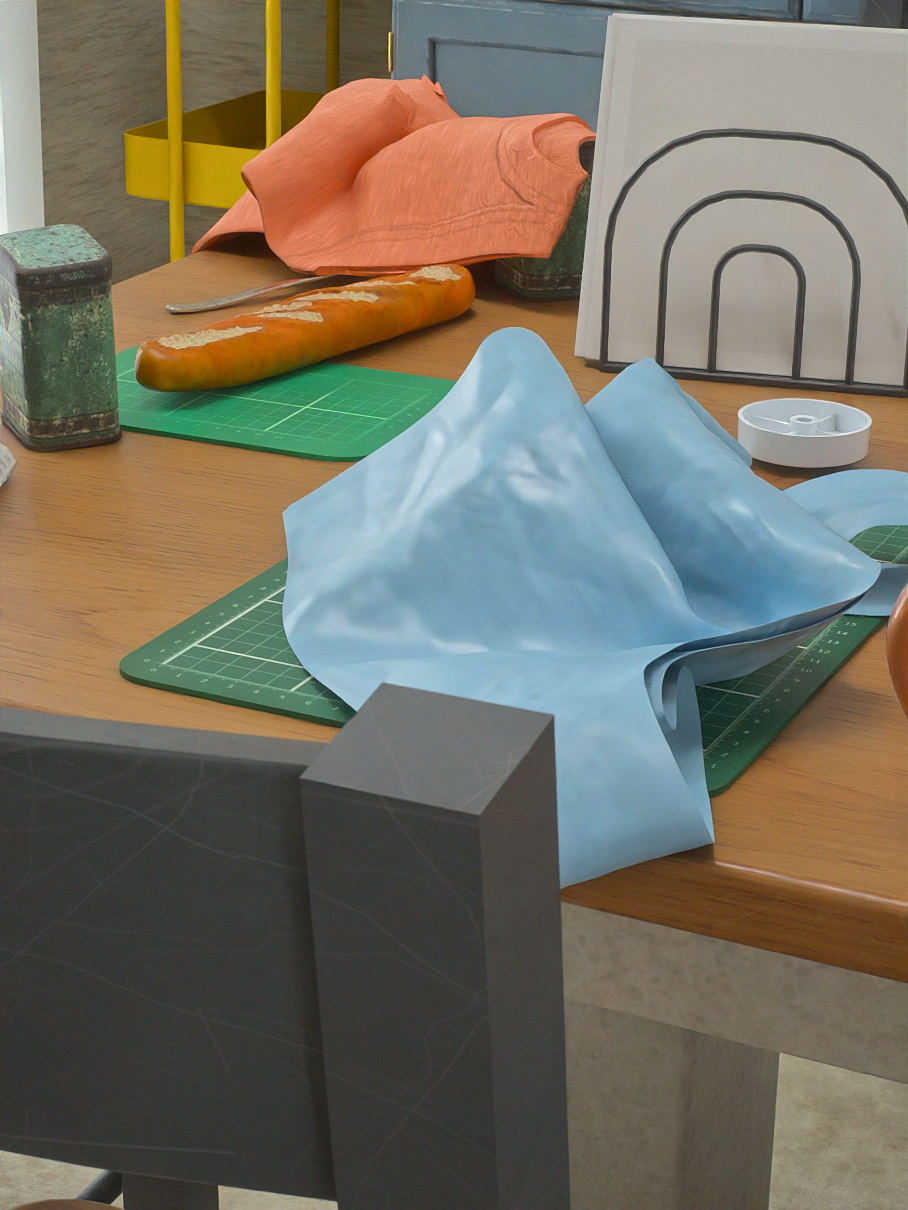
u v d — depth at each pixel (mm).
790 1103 2090
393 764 433
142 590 978
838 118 1242
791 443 1112
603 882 795
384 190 1412
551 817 452
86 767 448
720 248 1255
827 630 946
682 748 839
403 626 920
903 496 979
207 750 447
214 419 1173
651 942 854
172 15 3225
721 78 1254
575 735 778
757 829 798
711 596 921
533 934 453
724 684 898
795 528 890
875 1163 2012
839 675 914
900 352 1237
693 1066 1291
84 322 1117
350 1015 452
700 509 915
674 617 897
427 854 428
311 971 460
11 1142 497
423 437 999
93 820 453
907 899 757
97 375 1128
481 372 993
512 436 946
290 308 1259
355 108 1434
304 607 936
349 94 1446
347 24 3655
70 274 1105
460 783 428
